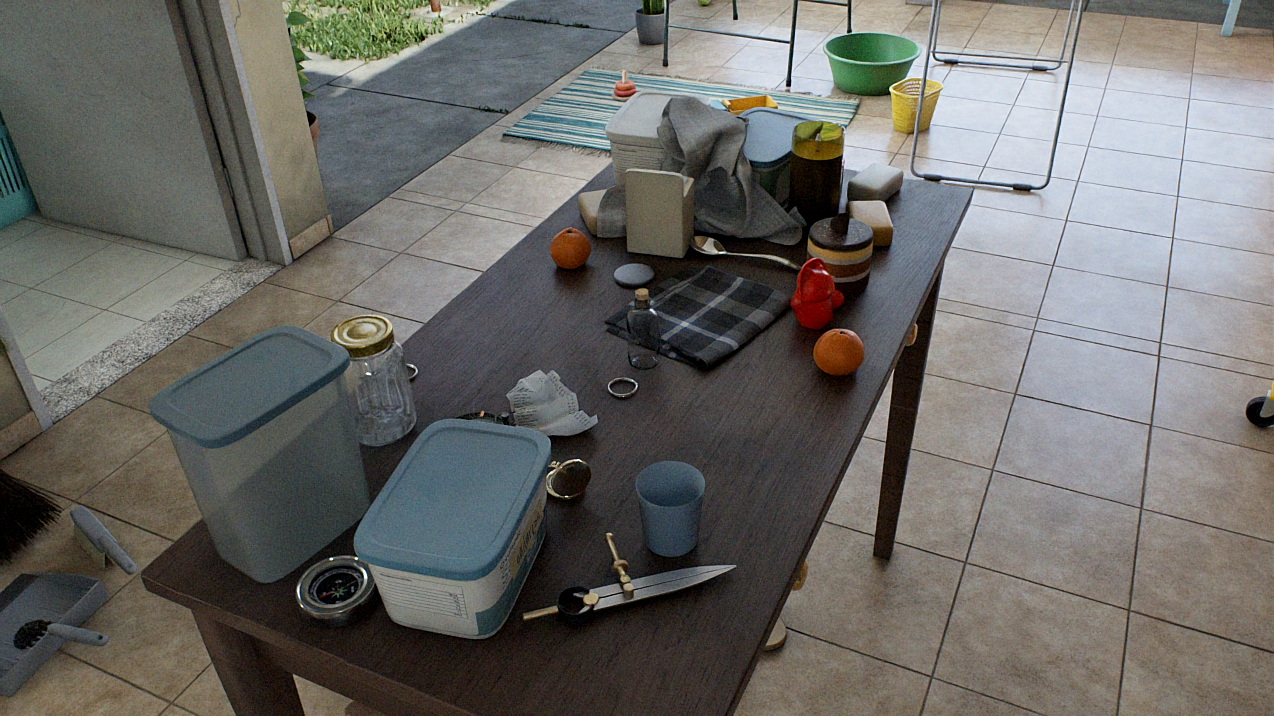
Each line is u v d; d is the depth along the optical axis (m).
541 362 1.282
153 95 2.869
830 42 4.167
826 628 1.912
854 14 4.918
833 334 1.221
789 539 1.020
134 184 3.106
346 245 3.184
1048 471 2.245
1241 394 2.445
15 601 2.021
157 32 2.735
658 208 1.446
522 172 3.580
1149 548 2.051
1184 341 2.630
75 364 2.685
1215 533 2.079
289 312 2.875
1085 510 2.143
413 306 2.881
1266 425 2.336
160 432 2.451
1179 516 2.122
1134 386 2.483
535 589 0.977
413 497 0.936
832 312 1.327
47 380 2.631
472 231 3.234
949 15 4.860
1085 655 1.844
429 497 0.936
